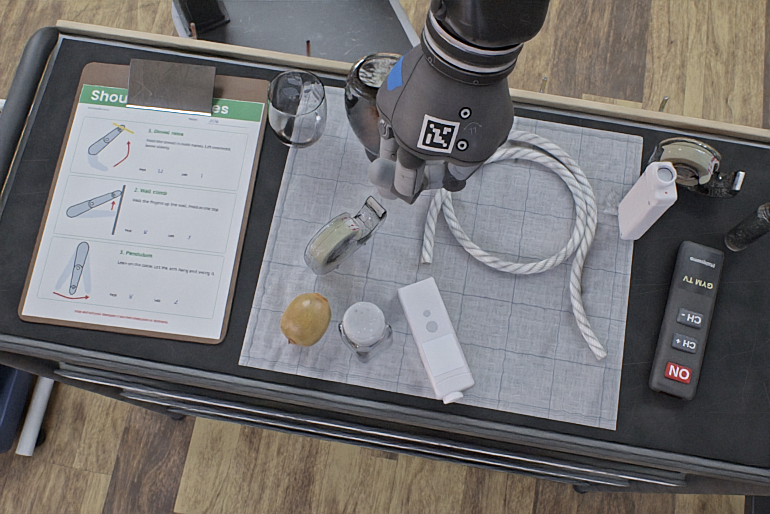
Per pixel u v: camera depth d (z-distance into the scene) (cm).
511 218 84.2
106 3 199.4
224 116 87.5
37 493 164.4
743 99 191.1
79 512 163.2
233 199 84.6
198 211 84.2
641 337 80.5
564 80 192.6
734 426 77.8
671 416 78.2
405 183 51.1
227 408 130.0
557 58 194.4
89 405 169.7
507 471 152.9
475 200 84.8
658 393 78.8
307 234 83.7
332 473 165.5
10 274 82.6
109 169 85.7
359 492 164.4
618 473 100.7
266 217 84.4
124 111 87.7
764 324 80.9
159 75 87.3
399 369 79.5
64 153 86.4
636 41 195.8
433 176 54.8
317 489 164.6
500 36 41.5
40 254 82.9
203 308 81.1
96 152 86.3
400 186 51.8
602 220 84.1
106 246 83.1
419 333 78.3
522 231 83.8
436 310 79.0
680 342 78.2
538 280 82.2
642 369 79.5
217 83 88.8
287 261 82.9
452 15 41.3
